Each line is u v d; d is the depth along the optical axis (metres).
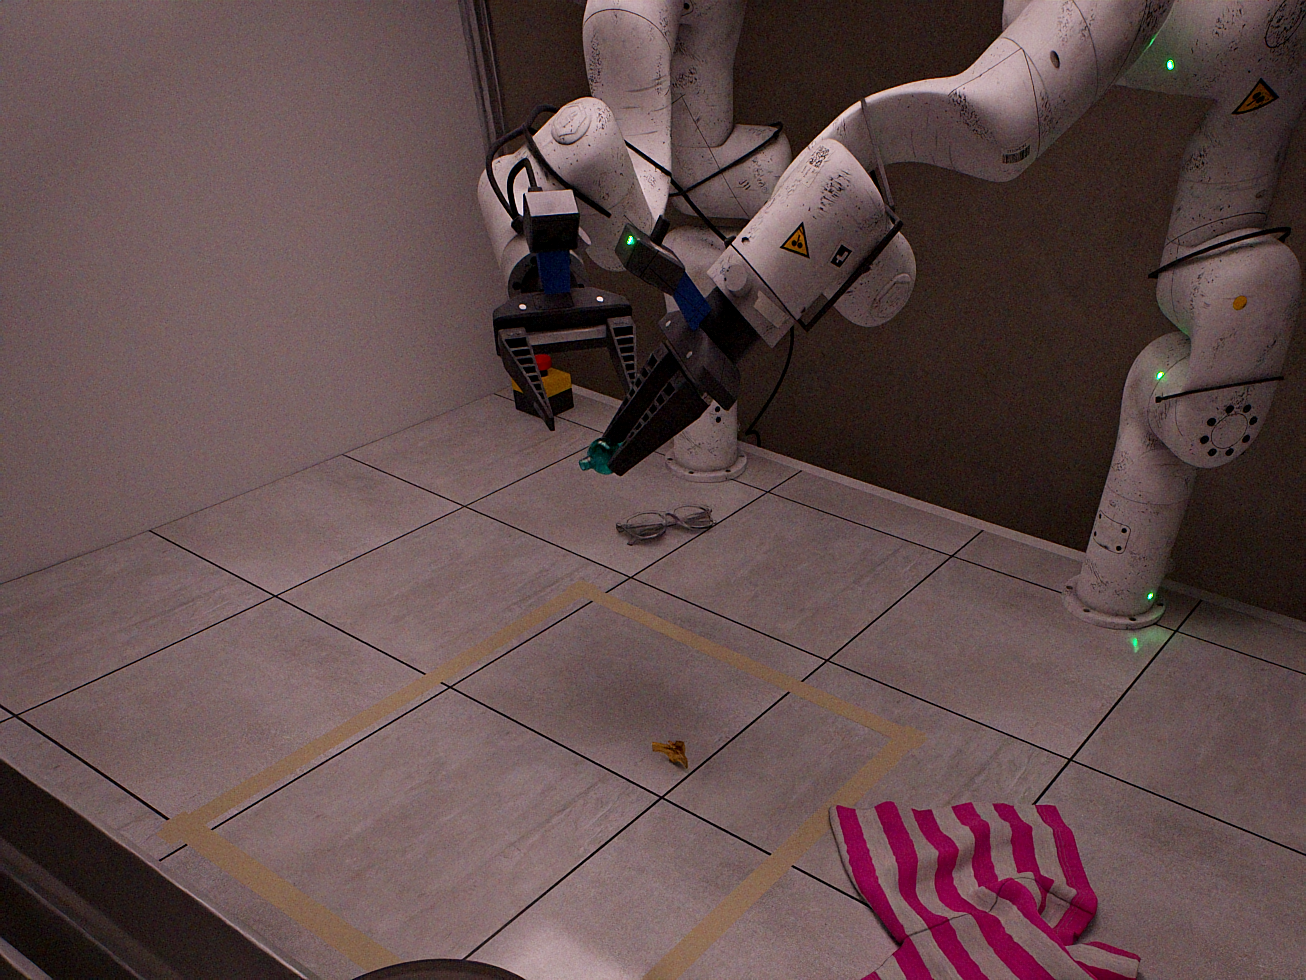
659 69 1.005
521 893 0.933
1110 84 0.855
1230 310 0.959
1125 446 1.155
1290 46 0.871
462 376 1.682
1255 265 0.942
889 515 1.469
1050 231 1.947
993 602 1.306
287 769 1.049
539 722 1.114
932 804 1.030
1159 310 1.910
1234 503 2.018
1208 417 1.027
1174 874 0.966
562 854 0.970
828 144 0.773
